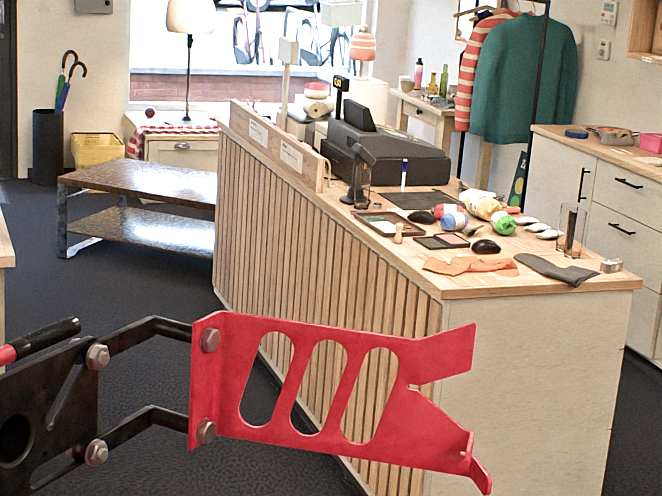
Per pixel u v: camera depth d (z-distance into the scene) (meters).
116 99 7.606
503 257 3.348
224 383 1.926
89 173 5.964
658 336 4.880
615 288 3.223
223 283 5.180
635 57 5.191
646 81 5.561
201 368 1.870
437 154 4.152
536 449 3.310
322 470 3.925
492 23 6.033
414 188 4.120
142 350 4.841
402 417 1.871
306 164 4.022
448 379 3.128
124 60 7.548
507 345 3.163
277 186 4.369
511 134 6.055
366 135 4.034
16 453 1.685
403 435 1.879
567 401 3.297
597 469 3.415
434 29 7.770
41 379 1.681
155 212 6.367
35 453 1.703
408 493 3.301
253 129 4.625
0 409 1.612
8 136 7.432
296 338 1.874
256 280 4.679
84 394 1.784
